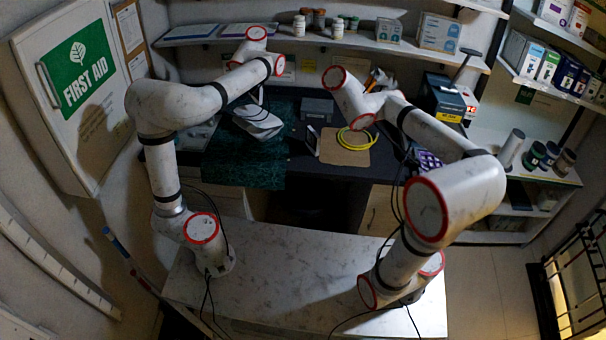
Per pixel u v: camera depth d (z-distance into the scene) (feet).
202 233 2.726
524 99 4.610
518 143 4.049
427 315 2.815
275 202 7.462
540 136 5.160
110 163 2.859
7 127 1.740
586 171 4.803
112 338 3.475
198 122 2.167
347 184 7.198
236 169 4.179
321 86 5.305
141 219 4.557
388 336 2.680
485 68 3.755
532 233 5.963
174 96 1.997
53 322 2.300
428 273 2.462
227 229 3.575
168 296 2.910
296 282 3.126
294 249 3.415
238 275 3.158
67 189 2.564
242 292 3.019
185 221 2.820
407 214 1.642
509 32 3.752
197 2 4.214
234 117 4.718
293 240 3.499
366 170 4.168
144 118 2.133
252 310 2.881
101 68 2.435
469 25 3.927
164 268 5.443
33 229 2.114
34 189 2.192
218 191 4.754
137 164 4.330
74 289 2.713
